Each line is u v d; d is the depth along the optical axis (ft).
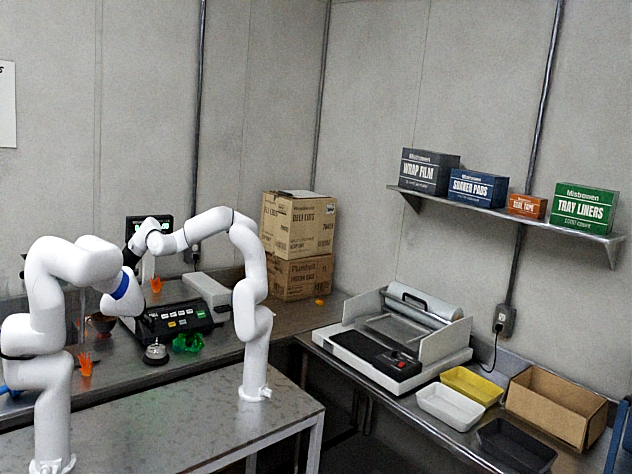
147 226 6.142
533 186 6.961
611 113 6.158
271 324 6.048
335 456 8.736
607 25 6.141
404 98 8.617
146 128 7.795
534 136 6.829
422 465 8.723
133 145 7.704
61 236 7.223
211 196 8.892
